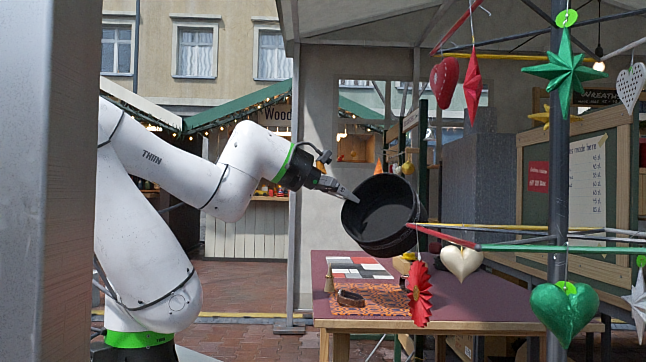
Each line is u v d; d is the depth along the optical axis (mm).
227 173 1052
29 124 178
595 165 1508
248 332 3678
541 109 3905
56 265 187
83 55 205
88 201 213
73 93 197
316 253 2194
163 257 778
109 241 748
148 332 933
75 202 201
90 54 211
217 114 6889
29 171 178
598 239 675
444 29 3948
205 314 4000
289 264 3750
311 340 3517
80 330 209
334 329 1175
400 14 3841
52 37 181
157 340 944
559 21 568
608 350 2579
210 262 7196
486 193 2665
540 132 1860
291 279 3748
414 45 3827
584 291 517
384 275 1635
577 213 1602
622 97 817
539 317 517
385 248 1091
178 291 789
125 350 921
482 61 3903
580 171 1591
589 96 3787
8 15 179
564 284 524
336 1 3318
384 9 3754
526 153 1991
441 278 1612
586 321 516
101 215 742
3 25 179
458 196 2961
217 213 1055
